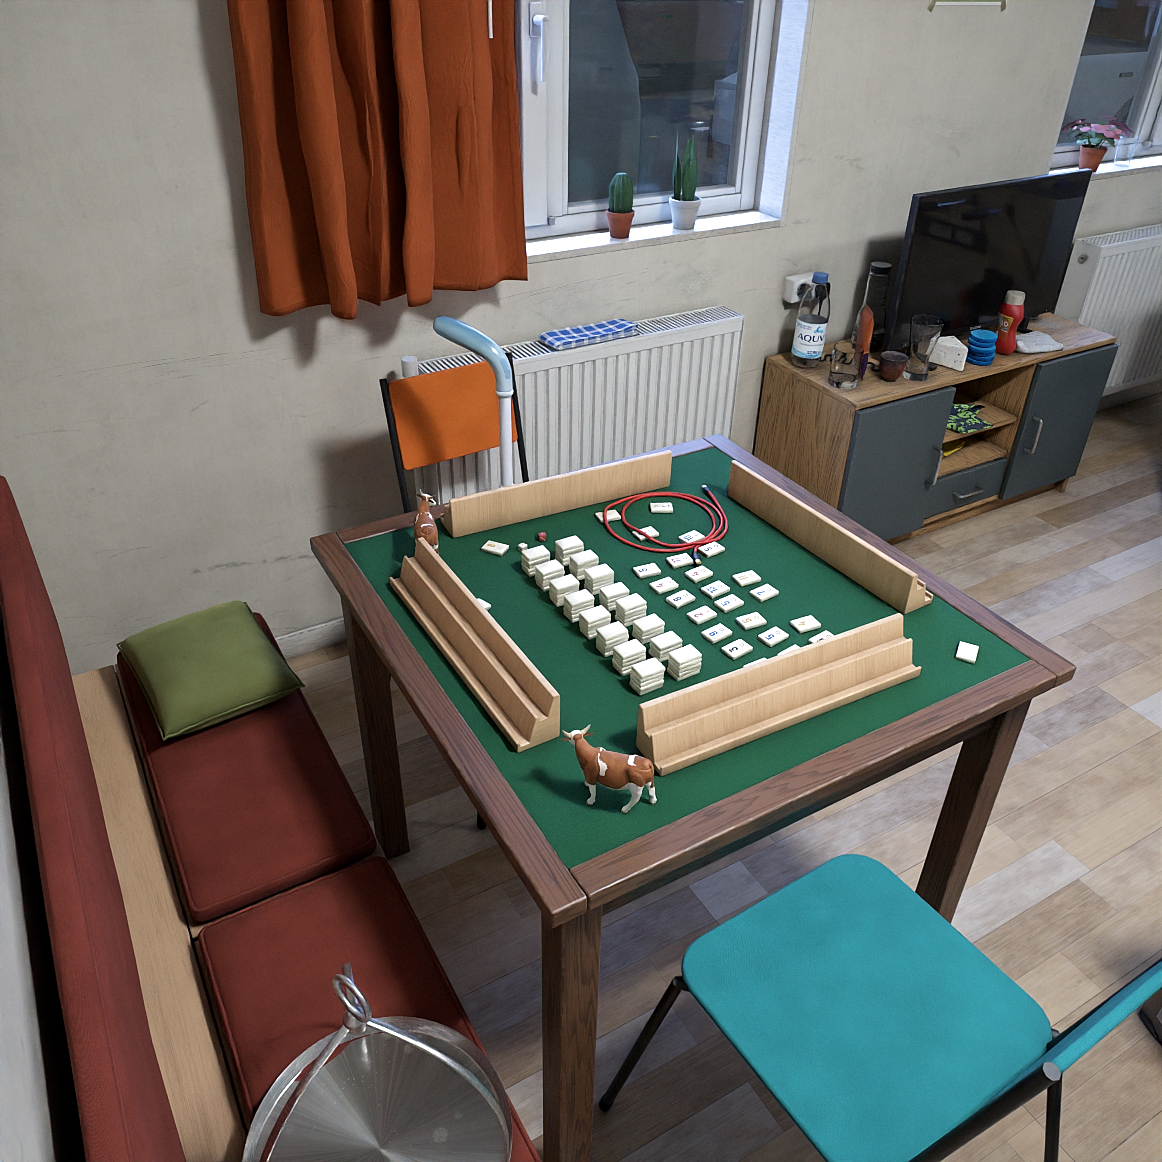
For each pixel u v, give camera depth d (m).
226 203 1.961
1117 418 3.922
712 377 2.672
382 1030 0.969
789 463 2.935
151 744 1.649
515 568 1.591
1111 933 1.915
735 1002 1.288
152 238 1.925
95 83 1.755
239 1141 1.160
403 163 1.917
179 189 1.906
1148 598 2.874
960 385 3.214
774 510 1.700
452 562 1.602
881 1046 1.242
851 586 1.567
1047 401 3.042
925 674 1.388
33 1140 0.718
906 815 2.157
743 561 1.622
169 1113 0.995
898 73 2.645
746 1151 1.563
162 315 2.004
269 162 1.866
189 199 1.924
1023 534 3.161
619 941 1.878
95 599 2.232
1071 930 1.919
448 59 1.907
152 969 1.344
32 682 1.169
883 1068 1.218
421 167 1.935
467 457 2.397
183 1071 1.228
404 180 2.037
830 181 2.710
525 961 1.838
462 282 2.154
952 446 3.105
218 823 1.507
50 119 1.747
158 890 1.452
